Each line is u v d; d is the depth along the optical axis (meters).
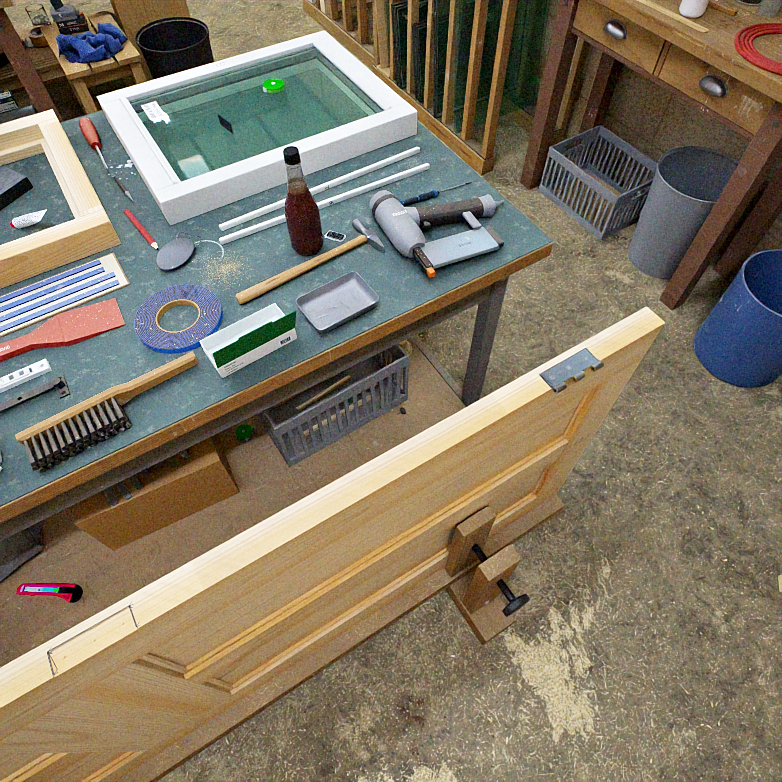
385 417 1.614
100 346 0.953
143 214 1.140
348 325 0.978
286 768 1.334
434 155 1.249
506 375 1.962
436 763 1.339
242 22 3.410
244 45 3.254
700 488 1.727
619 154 2.407
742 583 1.569
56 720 0.763
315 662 1.351
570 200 2.453
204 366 0.930
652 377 1.956
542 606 1.536
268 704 1.319
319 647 1.359
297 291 1.022
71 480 0.836
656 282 2.208
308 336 0.964
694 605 1.537
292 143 1.179
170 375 0.900
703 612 1.527
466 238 1.060
